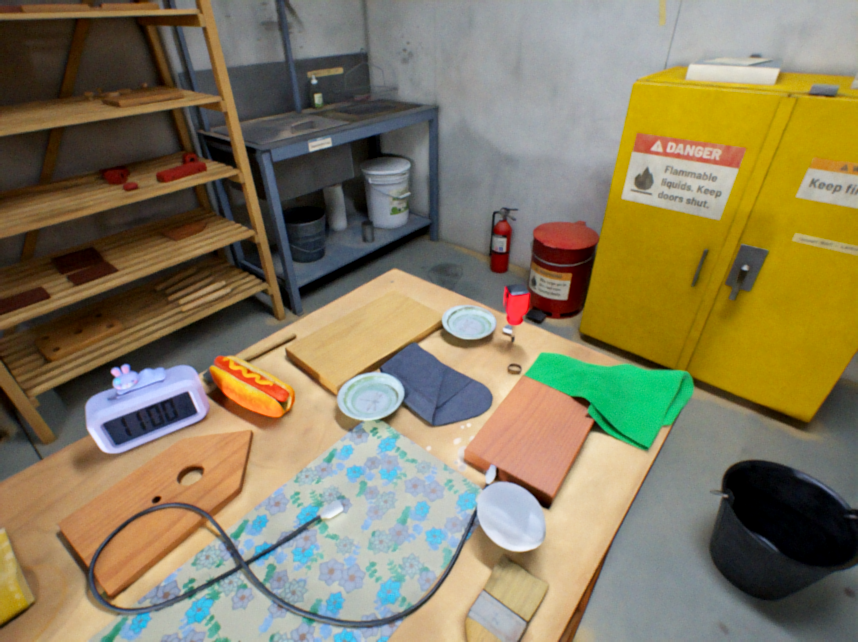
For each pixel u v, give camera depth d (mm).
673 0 1743
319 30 2517
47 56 1723
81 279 1707
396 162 2836
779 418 1760
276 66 2400
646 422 631
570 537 502
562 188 2380
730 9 1650
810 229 1400
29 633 433
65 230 1961
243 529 514
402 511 529
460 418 644
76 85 1817
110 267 1782
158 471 567
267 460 593
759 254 1514
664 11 1775
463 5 2285
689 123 1480
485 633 420
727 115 1407
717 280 1635
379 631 429
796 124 1313
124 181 1795
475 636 419
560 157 2312
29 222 1493
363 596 454
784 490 1288
